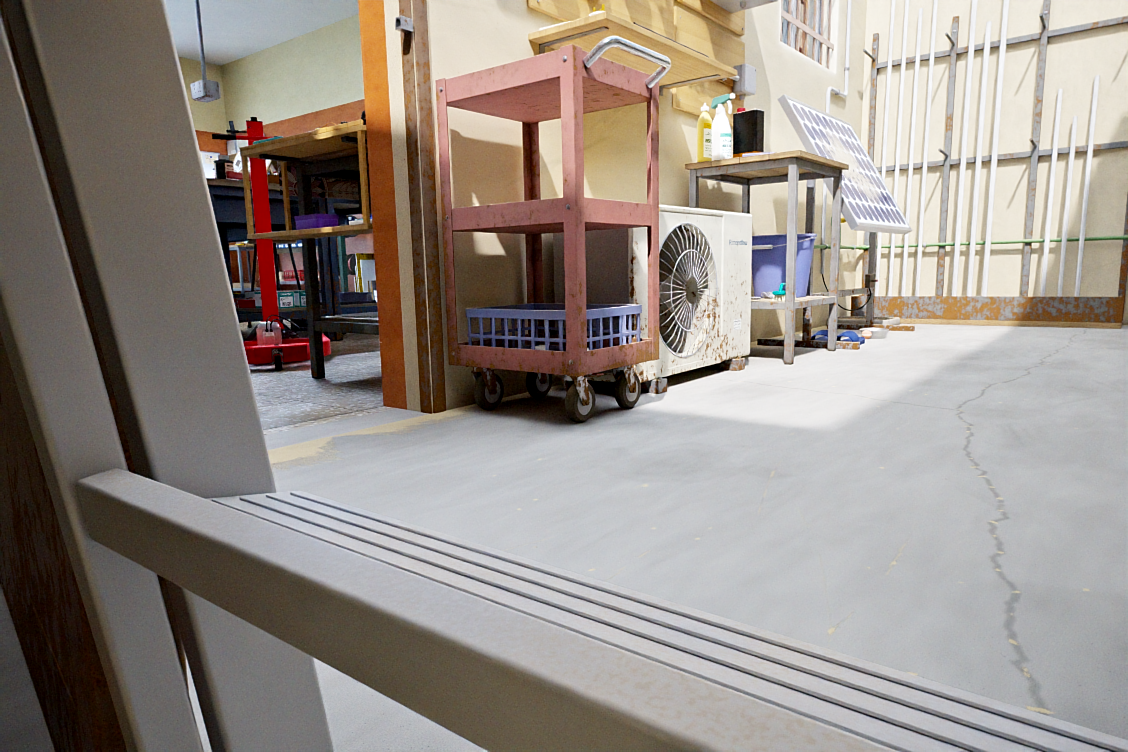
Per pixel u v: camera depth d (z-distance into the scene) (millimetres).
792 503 1120
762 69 3317
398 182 1863
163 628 303
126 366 284
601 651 139
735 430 1622
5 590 798
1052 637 711
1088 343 3073
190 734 316
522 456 1440
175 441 300
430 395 1889
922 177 4310
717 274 2386
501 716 143
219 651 322
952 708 161
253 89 8527
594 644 141
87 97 267
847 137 3639
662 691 126
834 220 2942
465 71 1903
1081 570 860
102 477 273
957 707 162
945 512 1066
